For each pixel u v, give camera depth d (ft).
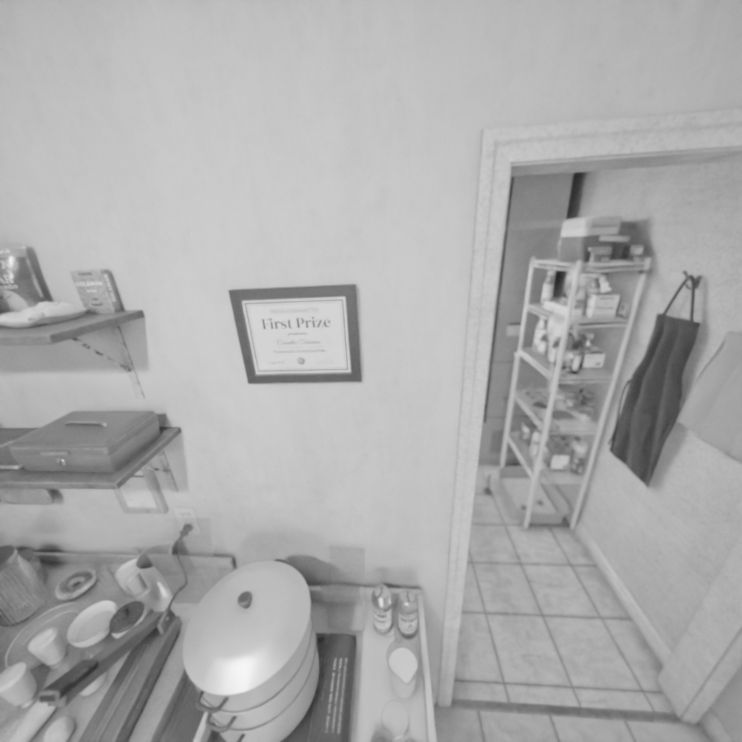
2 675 2.481
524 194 6.799
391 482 3.105
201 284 2.467
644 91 1.846
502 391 8.554
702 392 4.088
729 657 3.744
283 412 2.874
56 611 3.266
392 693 2.913
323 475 3.129
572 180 7.146
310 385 2.748
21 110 2.095
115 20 1.883
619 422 5.597
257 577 2.611
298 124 2.021
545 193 6.766
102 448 2.301
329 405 2.813
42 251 2.451
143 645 2.762
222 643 2.185
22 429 3.109
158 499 3.321
